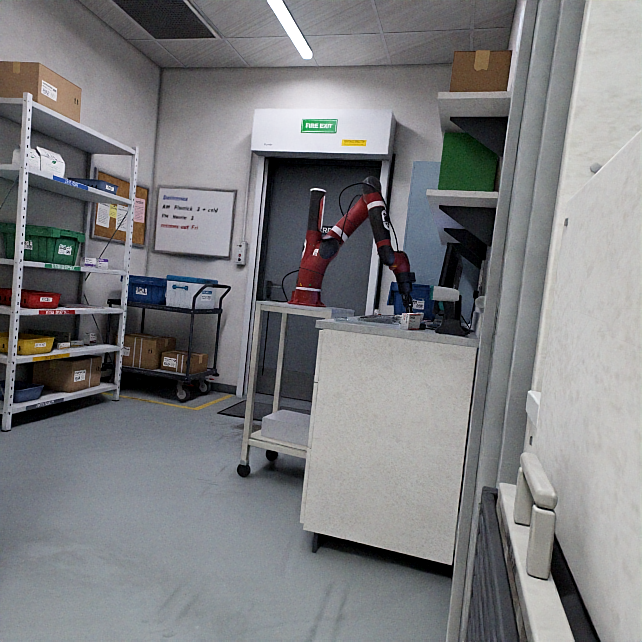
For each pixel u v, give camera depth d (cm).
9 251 329.1
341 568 189.5
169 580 171.8
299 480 271.0
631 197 23.0
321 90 433.0
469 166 210.3
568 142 45.3
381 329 188.7
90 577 169.7
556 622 21.2
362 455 192.1
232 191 455.5
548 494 24.2
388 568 193.1
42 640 140.6
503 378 50.0
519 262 49.3
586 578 23.1
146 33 406.7
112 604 157.3
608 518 21.0
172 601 161.1
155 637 145.0
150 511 219.3
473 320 268.2
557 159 47.1
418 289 300.8
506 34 356.5
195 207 466.2
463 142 210.6
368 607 168.1
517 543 27.8
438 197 186.7
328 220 450.9
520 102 52.8
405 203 416.8
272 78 444.3
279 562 189.2
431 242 341.4
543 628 20.7
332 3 339.5
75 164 385.8
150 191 476.4
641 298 20.1
